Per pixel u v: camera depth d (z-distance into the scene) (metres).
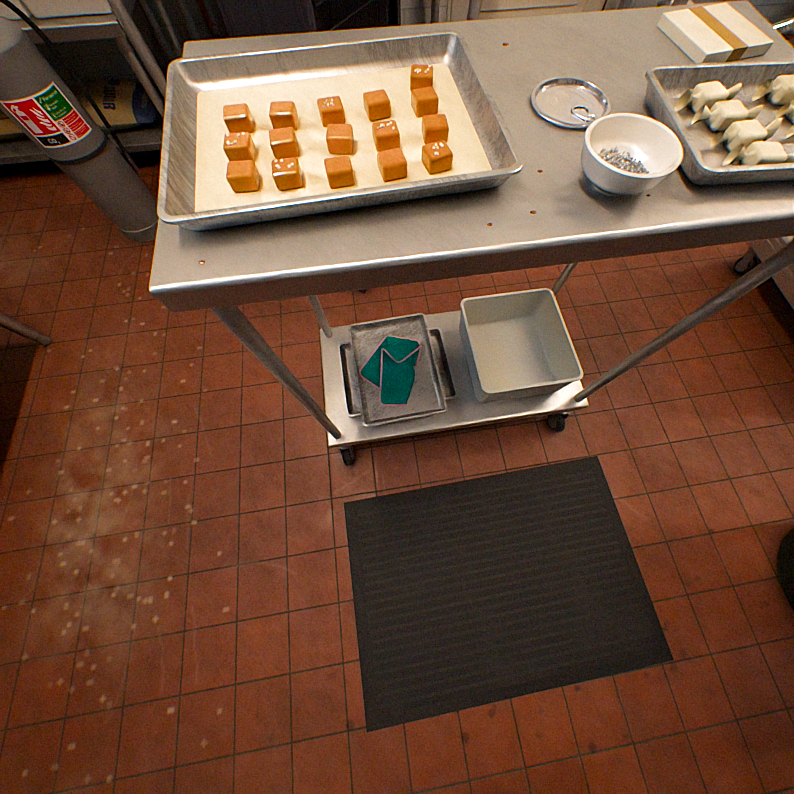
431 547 0.987
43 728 0.836
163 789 0.799
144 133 1.458
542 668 0.885
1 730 0.834
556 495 1.042
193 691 0.866
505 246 0.293
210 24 1.429
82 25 1.072
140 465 1.069
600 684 0.879
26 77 0.906
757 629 0.927
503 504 1.031
